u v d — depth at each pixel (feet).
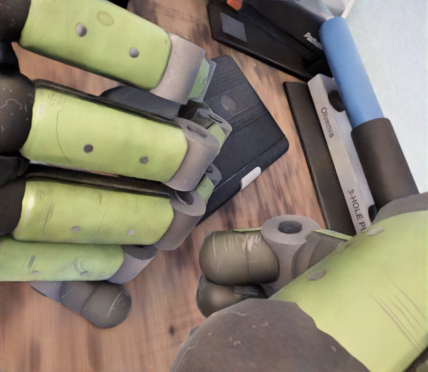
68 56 0.210
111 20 0.213
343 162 0.922
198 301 0.303
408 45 1.139
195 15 0.910
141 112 0.264
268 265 0.256
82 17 0.203
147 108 0.564
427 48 1.090
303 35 0.937
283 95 1.023
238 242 0.263
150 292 0.552
